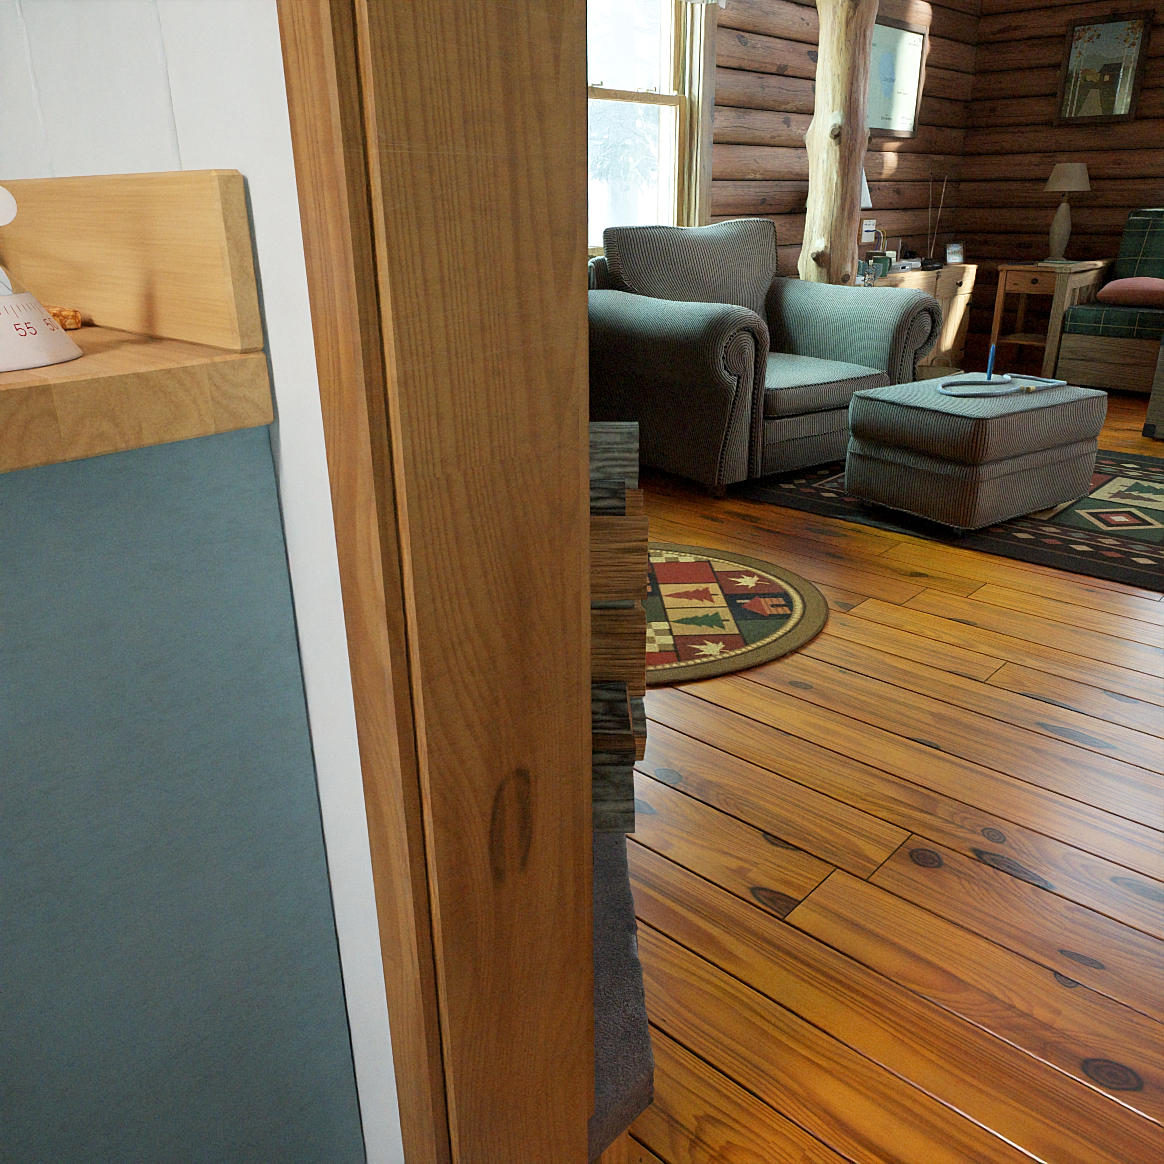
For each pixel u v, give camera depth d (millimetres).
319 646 644
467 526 569
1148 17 5198
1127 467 3727
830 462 3844
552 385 591
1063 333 5077
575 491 631
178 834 628
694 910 1458
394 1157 801
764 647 2285
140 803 603
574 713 688
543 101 533
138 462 551
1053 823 1648
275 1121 753
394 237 485
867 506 3259
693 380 3301
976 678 2142
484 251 528
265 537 622
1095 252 5699
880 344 3660
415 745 593
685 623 2418
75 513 532
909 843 1602
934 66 5590
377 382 505
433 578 559
